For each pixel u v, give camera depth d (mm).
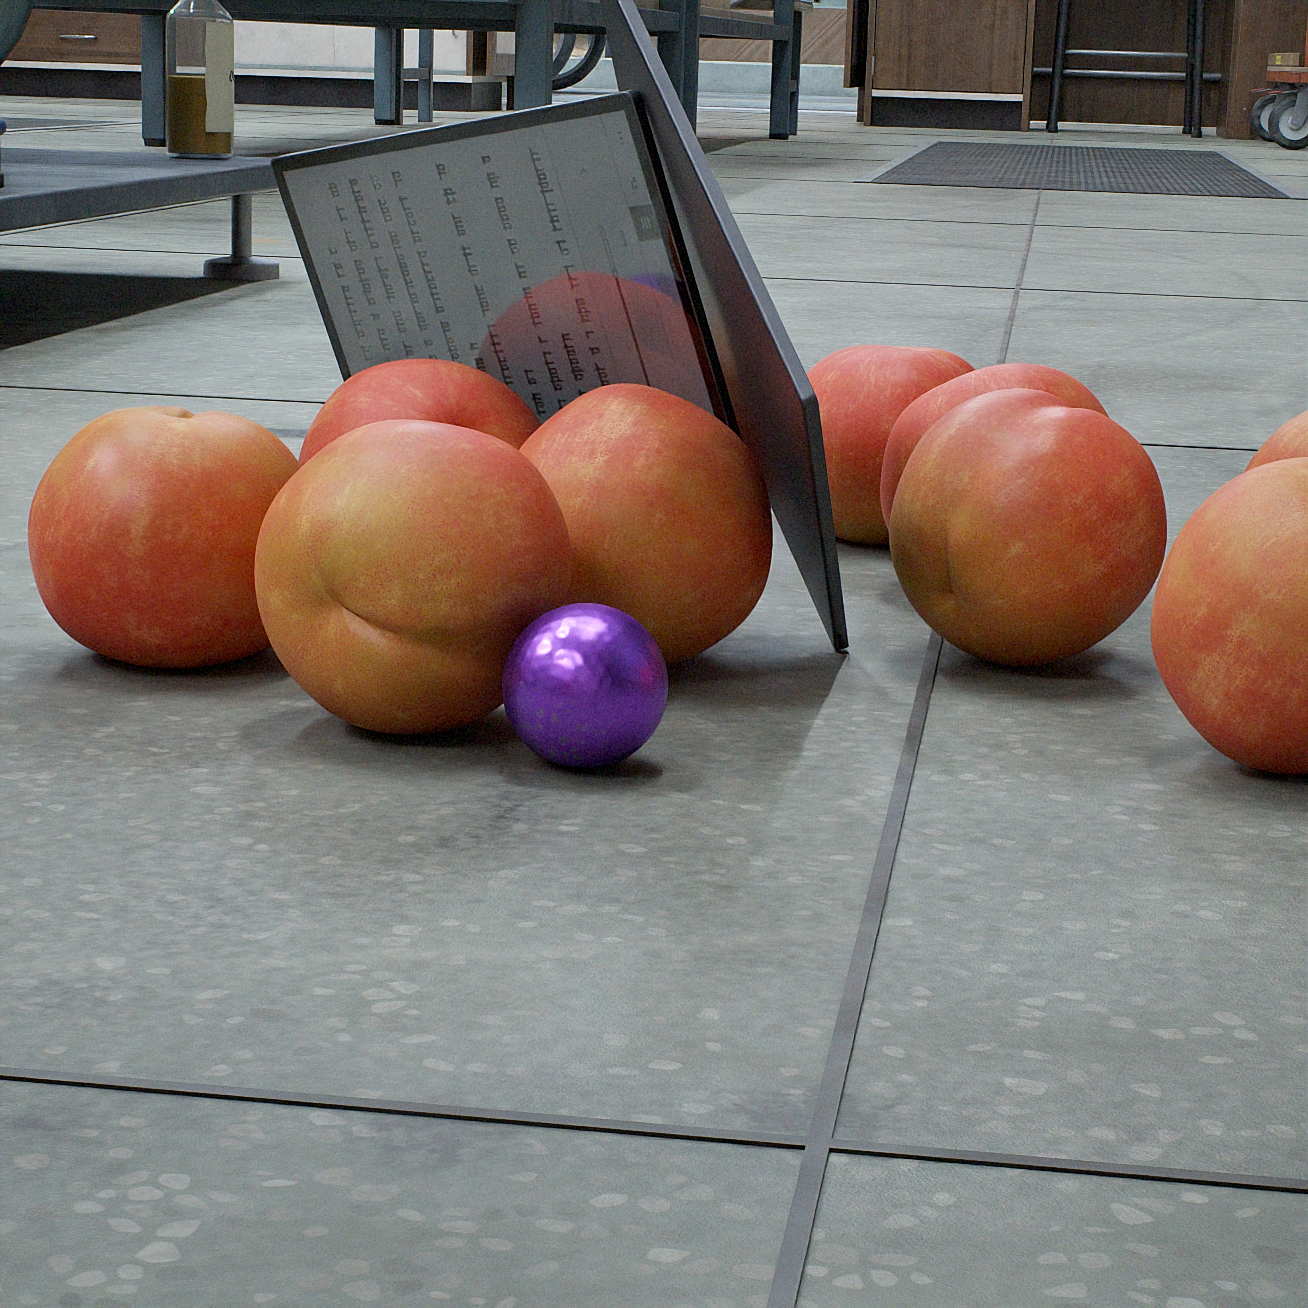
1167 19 7641
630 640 687
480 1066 496
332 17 4442
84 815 647
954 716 772
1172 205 3667
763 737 741
